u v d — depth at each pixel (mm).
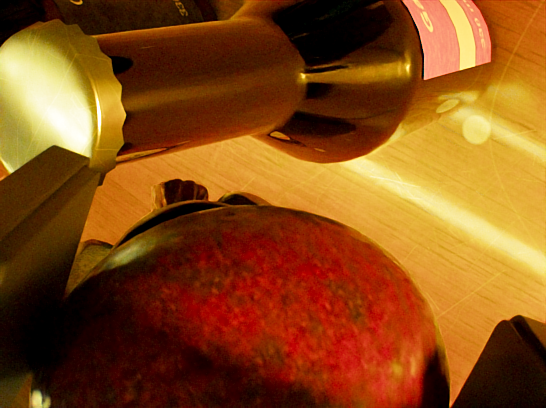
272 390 74
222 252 84
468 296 324
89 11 288
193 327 77
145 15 316
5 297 65
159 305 80
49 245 78
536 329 92
